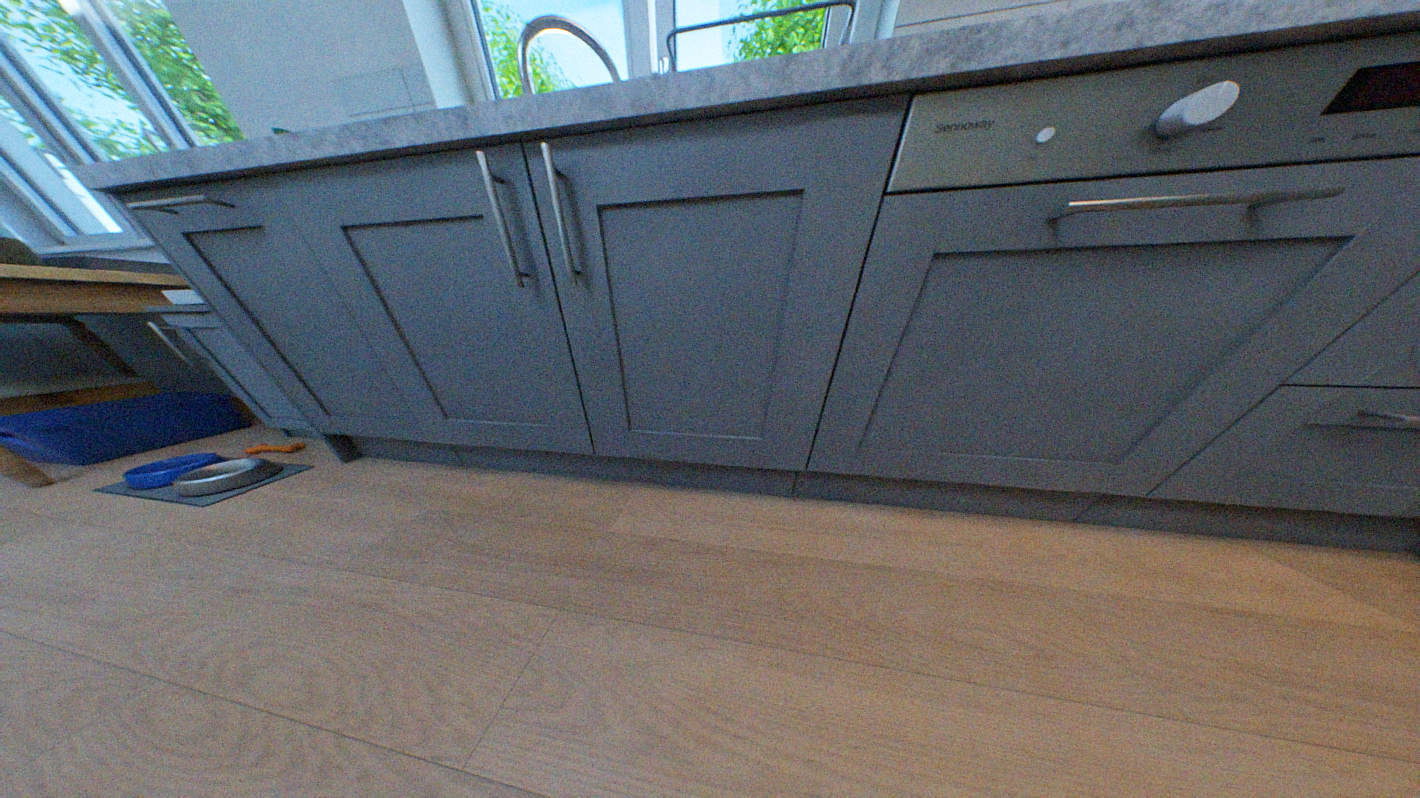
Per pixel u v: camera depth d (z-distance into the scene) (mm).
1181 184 333
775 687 373
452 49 875
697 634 436
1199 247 362
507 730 337
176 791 297
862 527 646
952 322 451
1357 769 302
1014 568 540
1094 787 292
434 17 820
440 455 916
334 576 540
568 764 311
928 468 588
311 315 658
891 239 404
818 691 369
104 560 582
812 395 544
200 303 852
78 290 865
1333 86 282
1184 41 273
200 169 497
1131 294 397
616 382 602
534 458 847
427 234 513
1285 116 296
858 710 351
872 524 655
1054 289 408
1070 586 504
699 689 372
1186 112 293
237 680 387
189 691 376
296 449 1043
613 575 535
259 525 675
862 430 568
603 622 454
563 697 366
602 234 463
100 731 341
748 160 383
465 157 436
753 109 358
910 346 479
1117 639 422
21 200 1417
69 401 1066
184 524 681
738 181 396
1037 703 355
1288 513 558
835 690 369
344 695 370
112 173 529
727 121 367
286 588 517
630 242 465
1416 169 300
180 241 604
